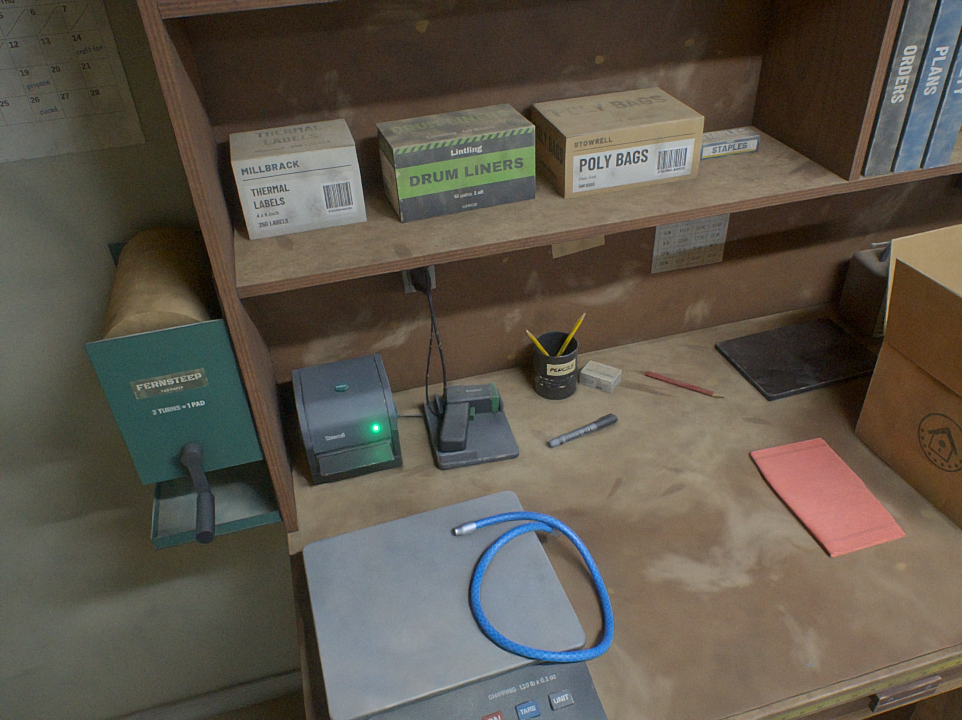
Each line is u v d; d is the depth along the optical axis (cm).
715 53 126.5
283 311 131.1
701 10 121.8
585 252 141.3
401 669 93.2
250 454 110.2
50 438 135.6
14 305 120.8
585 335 152.2
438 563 105.9
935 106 112.0
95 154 111.8
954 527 114.9
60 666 167.2
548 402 142.7
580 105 119.6
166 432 104.3
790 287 160.1
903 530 114.9
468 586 102.6
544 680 93.4
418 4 109.9
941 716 134.5
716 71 128.3
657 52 123.7
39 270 118.9
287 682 189.9
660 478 125.7
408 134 108.1
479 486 126.1
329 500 125.0
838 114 114.4
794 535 115.0
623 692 96.2
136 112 110.1
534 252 138.3
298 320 132.9
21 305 121.1
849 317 157.2
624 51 122.1
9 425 132.0
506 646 94.0
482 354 147.8
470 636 96.5
